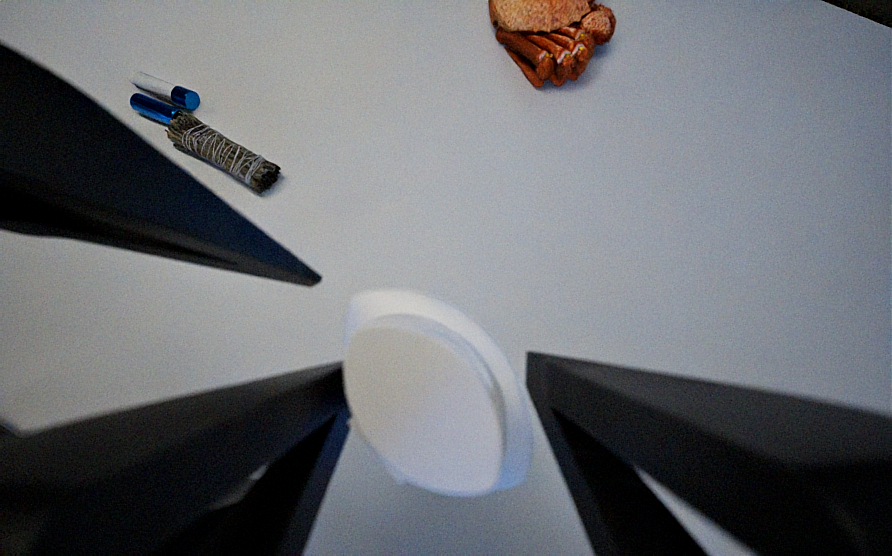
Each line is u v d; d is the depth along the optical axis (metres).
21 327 0.355
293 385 0.071
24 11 0.449
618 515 0.066
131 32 0.445
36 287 0.365
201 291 0.368
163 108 0.398
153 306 0.363
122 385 0.344
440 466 0.078
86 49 0.437
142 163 0.076
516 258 0.386
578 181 0.410
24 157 0.064
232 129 0.415
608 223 0.398
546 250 0.389
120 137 0.073
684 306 0.377
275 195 0.396
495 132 0.423
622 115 0.434
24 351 0.349
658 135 0.428
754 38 0.468
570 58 0.407
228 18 0.454
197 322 0.360
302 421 0.072
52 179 0.066
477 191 0.404
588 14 0.425
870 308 0.382
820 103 0.445
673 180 0.414
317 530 0.318
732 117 0.437
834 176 0.420
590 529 0.071
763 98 0.445
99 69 0.431
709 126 0.433
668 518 0.066
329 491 0.326
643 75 0.449
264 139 0.413
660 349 0.365
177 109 0.400
